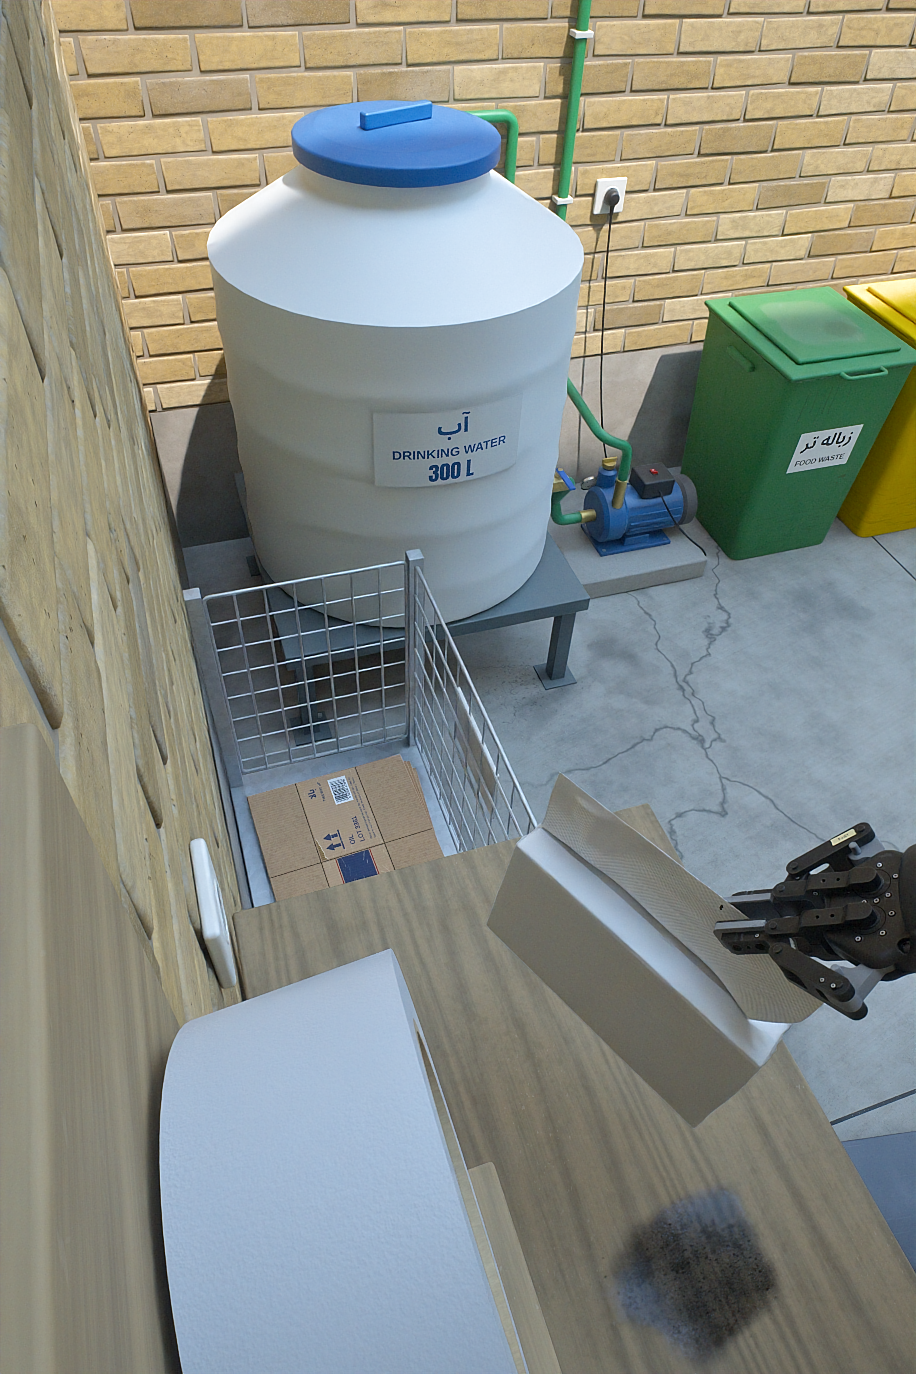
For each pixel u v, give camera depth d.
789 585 2.700
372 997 0.182
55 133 0.968
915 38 2.311
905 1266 0.761
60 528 0.389
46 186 0.679
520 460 1.854
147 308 2.177
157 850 0.491
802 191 2.519
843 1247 0.769
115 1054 0.154
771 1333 0.725
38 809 0.139
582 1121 0.829
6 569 0.258
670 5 2.073
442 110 1.706
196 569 2.633
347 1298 0.143
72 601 0.372
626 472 2.454
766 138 2.373
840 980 0.498
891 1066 1.734
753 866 2.026
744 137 2.352
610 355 2.697
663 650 2.487
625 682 2.398
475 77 2.051
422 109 1.639
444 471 1.755
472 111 2.076
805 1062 1.732
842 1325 0.731
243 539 2.736
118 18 1.774
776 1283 0.749
